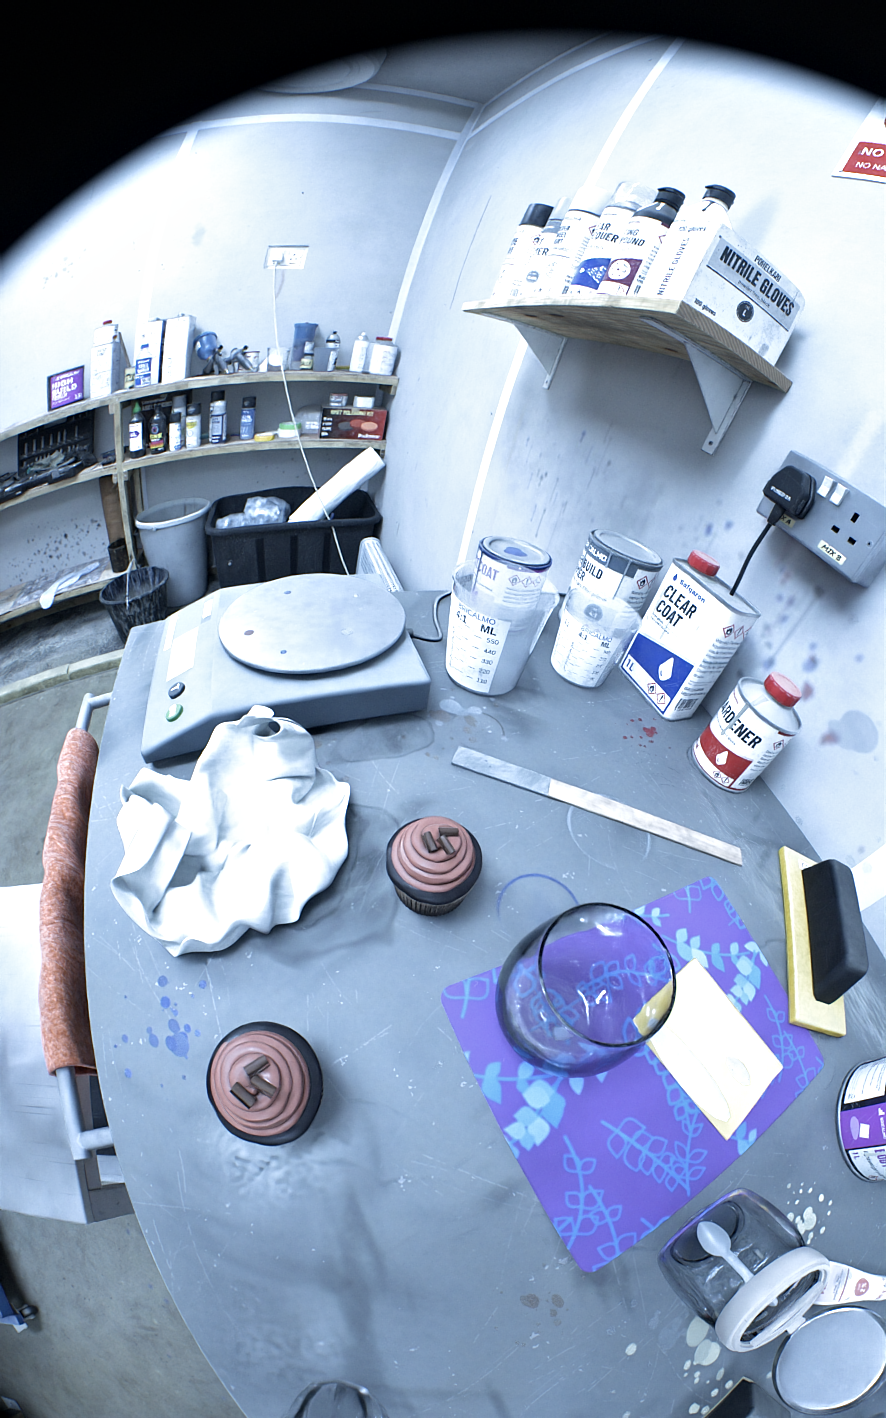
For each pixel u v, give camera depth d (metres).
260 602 0.348
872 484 0.312
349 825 0.320
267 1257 0.147
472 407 0.876
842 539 0.332
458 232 0.643
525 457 0.765
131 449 0.872
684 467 0.492
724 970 0.353
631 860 0.391
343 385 1.334
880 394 0.253
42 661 1.112
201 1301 0.112
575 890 0.354
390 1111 0.223
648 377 0.469
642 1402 0.139
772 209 0.169
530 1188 0.220
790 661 0.468
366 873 0.304
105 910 0.213
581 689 0.516
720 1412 0.129
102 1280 0.351
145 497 1.216
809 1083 0.313
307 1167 0.187
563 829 0.386
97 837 0.233
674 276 0.214
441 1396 0.123
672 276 0.215
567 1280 0.190
